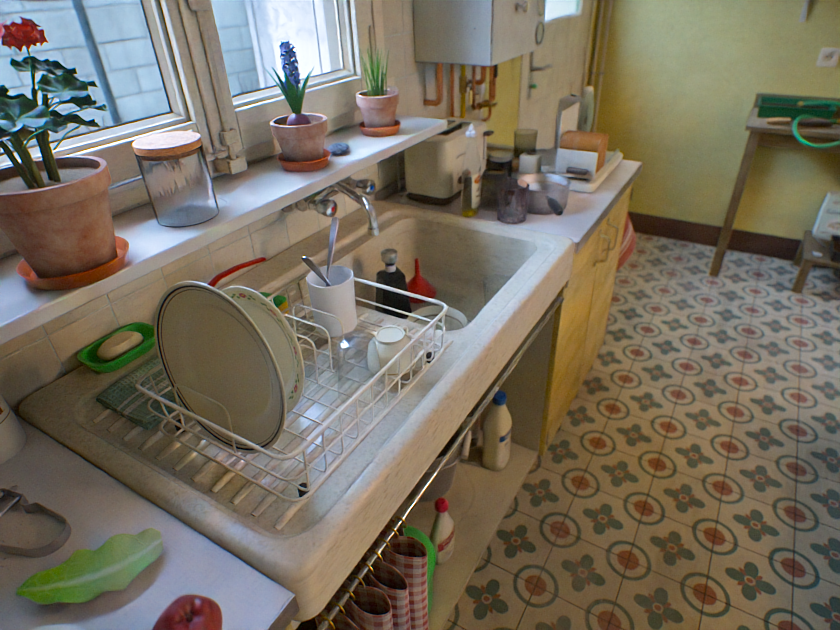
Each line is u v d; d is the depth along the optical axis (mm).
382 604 801
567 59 2683
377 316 1057
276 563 608
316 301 918
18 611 585
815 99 2579
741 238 3059
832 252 2541
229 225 886
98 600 593
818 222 2740
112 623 571
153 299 1028
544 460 1847
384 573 833
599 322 2000
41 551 634
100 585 597
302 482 691
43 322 675
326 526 646
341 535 650
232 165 1035
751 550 1545
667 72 2852
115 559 630
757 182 2885
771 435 1911
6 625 573
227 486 719
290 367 746
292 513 675
